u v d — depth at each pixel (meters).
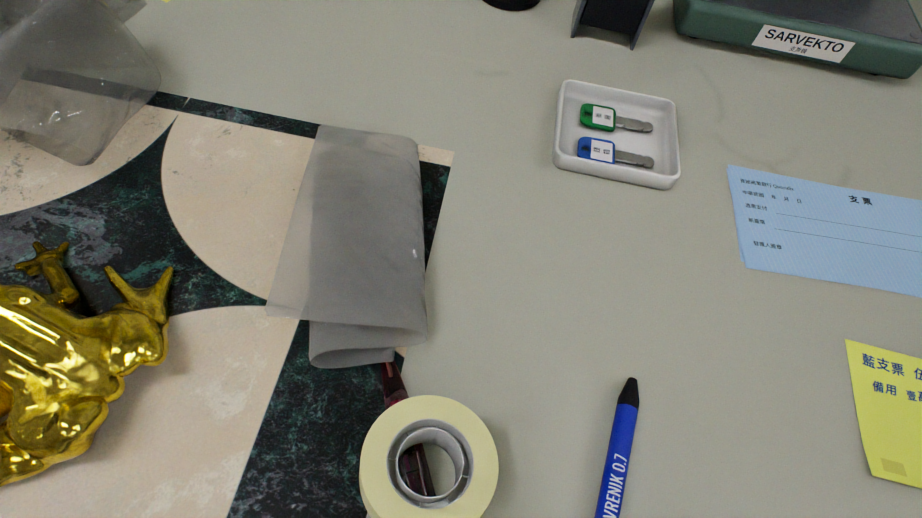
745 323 0.310
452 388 0.271
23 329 0.224
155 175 0.320
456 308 0.295
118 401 0.250
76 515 0.225
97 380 0.233
